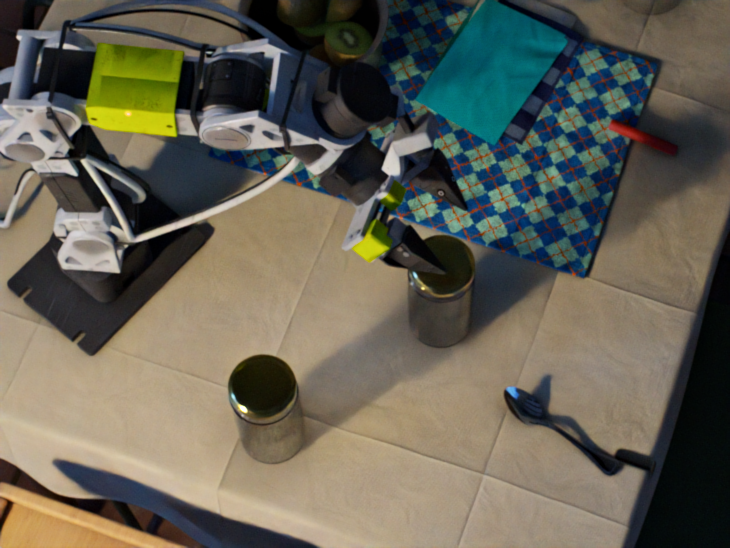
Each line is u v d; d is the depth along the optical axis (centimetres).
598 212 190.5
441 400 181.9
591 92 196.8
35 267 187.4
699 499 207.6
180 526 190.7
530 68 197.1
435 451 179.6
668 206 191.2
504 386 182.5
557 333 185.0
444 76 196.4
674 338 184.7
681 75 198.1
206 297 186.9
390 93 151.7
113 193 166.3
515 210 190.7
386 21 190.5
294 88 149.8
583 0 202.4
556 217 190.3
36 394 182.3
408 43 199.6
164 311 186.2
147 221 189.6
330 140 152.1
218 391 182.4
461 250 173.2
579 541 175.6
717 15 201.4
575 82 197.4
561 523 176.4
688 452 210.0
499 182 192.1
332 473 178.6
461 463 179.0
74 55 152.3
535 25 199.5
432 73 197.5
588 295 186.8
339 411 181.4
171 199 191.8
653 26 200.9
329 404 181.8
